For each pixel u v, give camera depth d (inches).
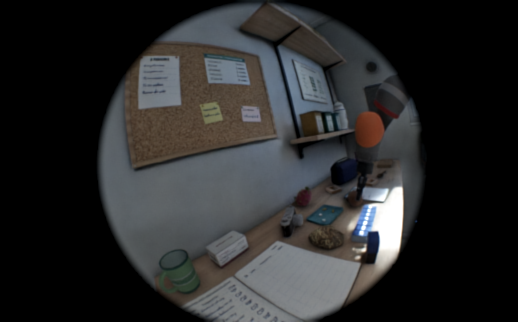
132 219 13.53
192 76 18.43
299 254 15.49
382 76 37.96
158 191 16.10
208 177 20.68
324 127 33.53
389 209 18.49
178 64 16.85
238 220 23.55
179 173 18.03
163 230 16.01
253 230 24.25
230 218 22.63
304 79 37.92
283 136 31.25
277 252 16.75
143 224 14.39
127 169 13.62
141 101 14.09
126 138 13.52
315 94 41.33
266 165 27.87
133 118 13.62
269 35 27.53
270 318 8.10
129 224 13.17
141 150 14.44
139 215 14.20
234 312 9.01
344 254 13.88
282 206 30.39
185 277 11.63
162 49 14.94
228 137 22.35
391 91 15.34
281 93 31.58
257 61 26.60
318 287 10.24
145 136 14.75
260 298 10.47
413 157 36.91
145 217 14.68
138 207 14.23
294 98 34.66
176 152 17.36
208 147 20.10
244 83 24.42
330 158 46.03
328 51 36.47
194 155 19.45
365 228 15.50
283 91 32.08
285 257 15.54
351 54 43.29
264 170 27.52
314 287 10.37
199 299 10.47
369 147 19.70
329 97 49.44
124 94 12.83
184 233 17.82
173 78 16.62
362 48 39.06
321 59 41.96
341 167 33.45
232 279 13.31
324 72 48.82
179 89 17.32
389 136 42.71
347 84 49.27
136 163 13.91
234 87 23.13
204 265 16.67
